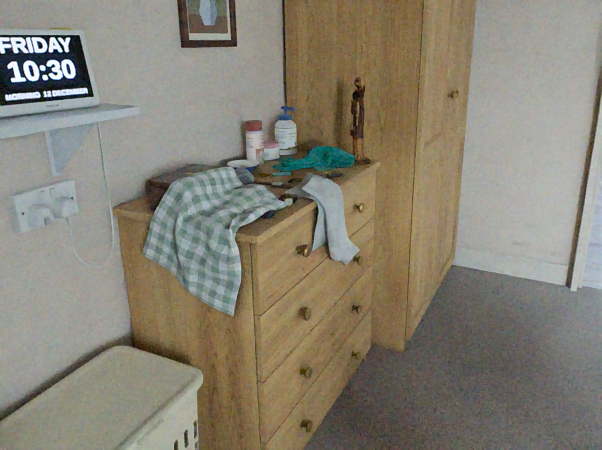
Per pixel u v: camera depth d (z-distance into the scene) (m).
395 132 1.864
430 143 1.982
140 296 1.358
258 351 1.229
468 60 2.476
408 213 1.931
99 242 1.294
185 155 1.548
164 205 1.223
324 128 1.984
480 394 1.876
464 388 1.908
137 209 1.280
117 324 1.386
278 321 1.280
